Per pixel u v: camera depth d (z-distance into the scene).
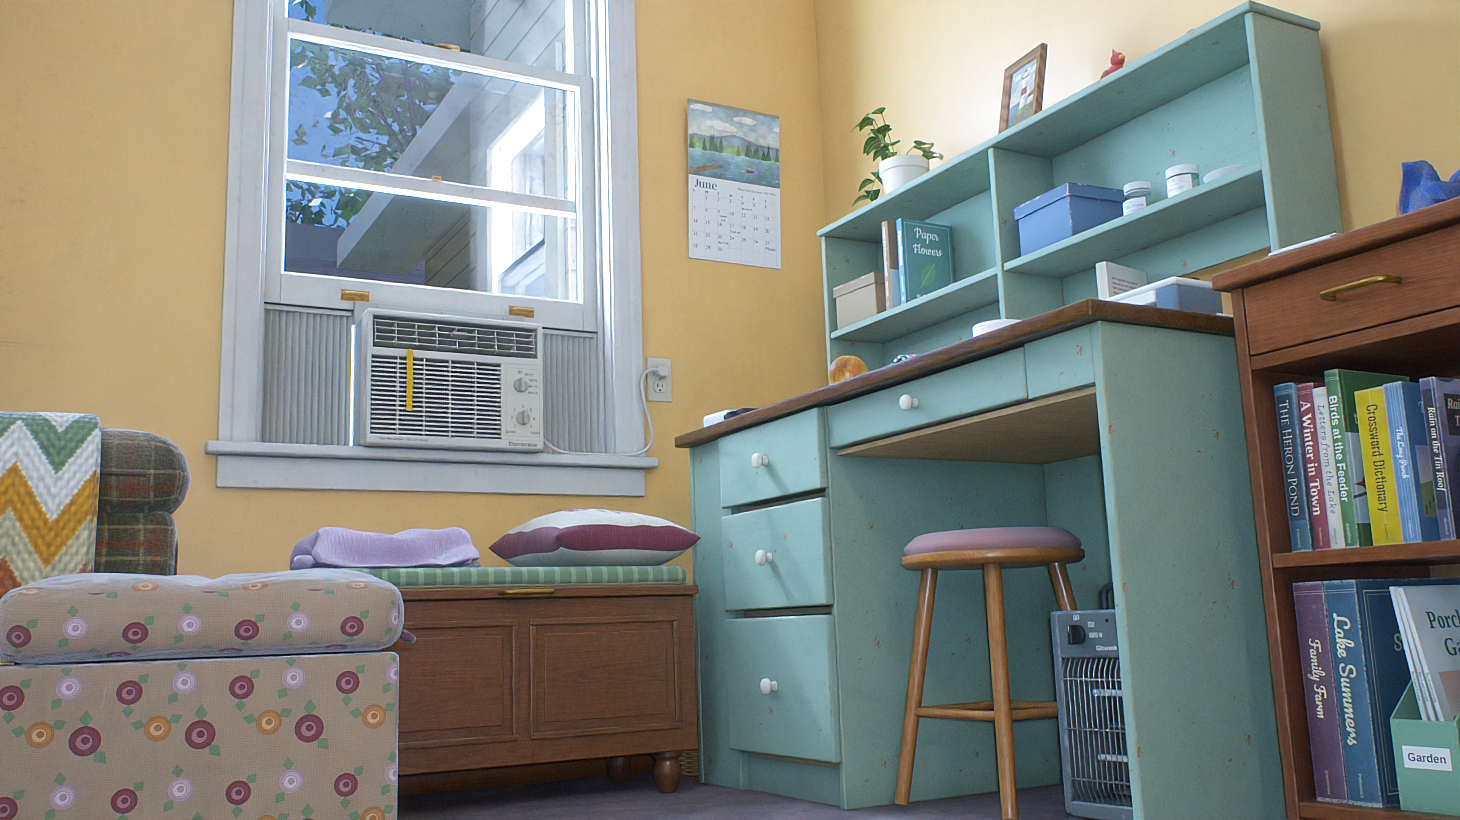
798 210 3.432
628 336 3.096
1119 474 1.709
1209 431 1.813
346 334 2.845
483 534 2.844
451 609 2.349
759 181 3.363
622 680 2.488
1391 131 2.008
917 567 2.171
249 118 2.732
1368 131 2.043
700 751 2.696
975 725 2.381
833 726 2.231
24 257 2.483
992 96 2.875
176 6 2.709
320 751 1.192
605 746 2.451
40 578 1.564
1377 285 1.575
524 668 2.398
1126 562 1.688
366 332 2.716
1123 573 1.682
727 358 3.240
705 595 2.719
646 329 3.139
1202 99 2.297
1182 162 2.330
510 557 2.679
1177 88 2.307
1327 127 2.064
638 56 3.264
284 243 2.808
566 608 2.460
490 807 2.415
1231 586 1.780
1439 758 1.506
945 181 2.752
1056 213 2.403
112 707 1.139
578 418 3.082
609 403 3.068
